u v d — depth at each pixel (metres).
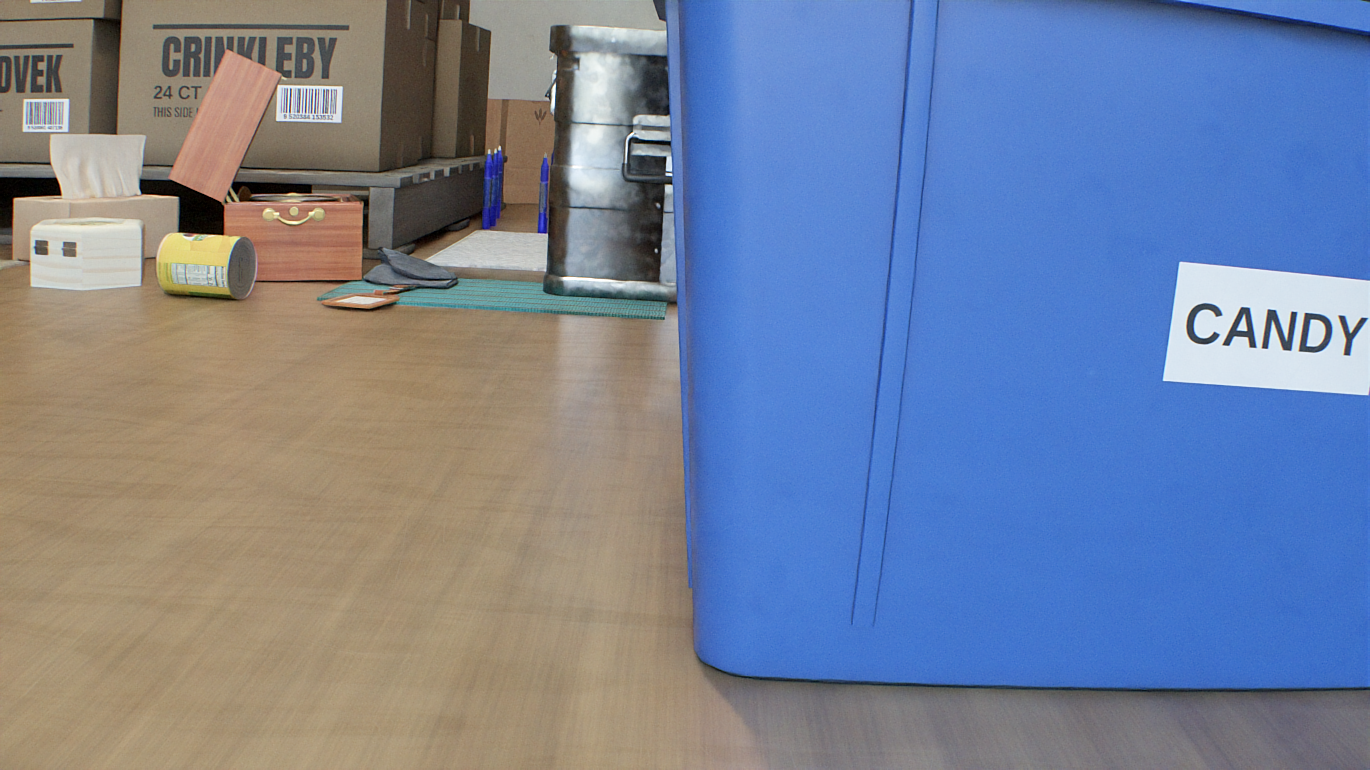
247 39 2.062
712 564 0.564
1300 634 0.563
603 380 1.209
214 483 0.810
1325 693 0.572
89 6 2.080
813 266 0.522
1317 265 0.517
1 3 2.084
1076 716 0.548
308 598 0.633
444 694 0.539
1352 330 0.523
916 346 0.530
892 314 0.522
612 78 1.666
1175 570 0.555
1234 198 0.510
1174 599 0.559
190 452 0.877
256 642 0.574
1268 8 0.475
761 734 0.522
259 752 0.473
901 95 0.503
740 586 0.561
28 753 0.448
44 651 0.538
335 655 0.569
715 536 0.559
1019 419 0.537
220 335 1.321
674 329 1.525
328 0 2.052
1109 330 0.526
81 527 0.705
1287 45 0.493
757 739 0.517
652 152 1.686
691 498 0.574
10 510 0.721
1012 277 0.521
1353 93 0.497
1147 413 0.536
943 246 0.519
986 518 0.549
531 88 3.816
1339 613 0.560
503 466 0.898
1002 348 0.529
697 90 0.513
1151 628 0.562
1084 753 0.512
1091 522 0.549
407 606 0.634
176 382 1.090
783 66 0.501
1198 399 0.534
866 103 0.504
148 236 1.906
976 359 0.531
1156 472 0.543
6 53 2.100
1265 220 0.512
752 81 0.503
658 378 1.234
